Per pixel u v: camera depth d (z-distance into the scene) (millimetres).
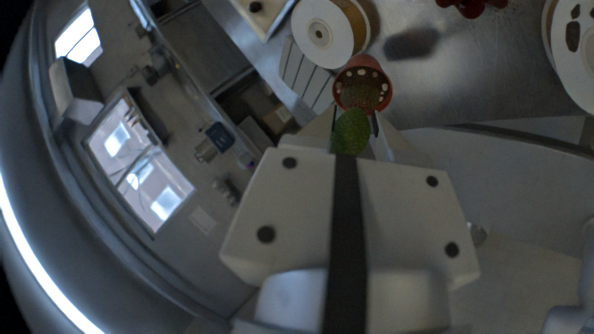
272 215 64
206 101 1467
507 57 121
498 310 659
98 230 942
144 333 732
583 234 169
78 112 801
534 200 305
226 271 2059
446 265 53
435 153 493
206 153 1609
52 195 511
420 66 213
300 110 513
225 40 1389
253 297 2172
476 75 165
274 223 61
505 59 124
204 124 1916
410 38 192
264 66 462
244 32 395
